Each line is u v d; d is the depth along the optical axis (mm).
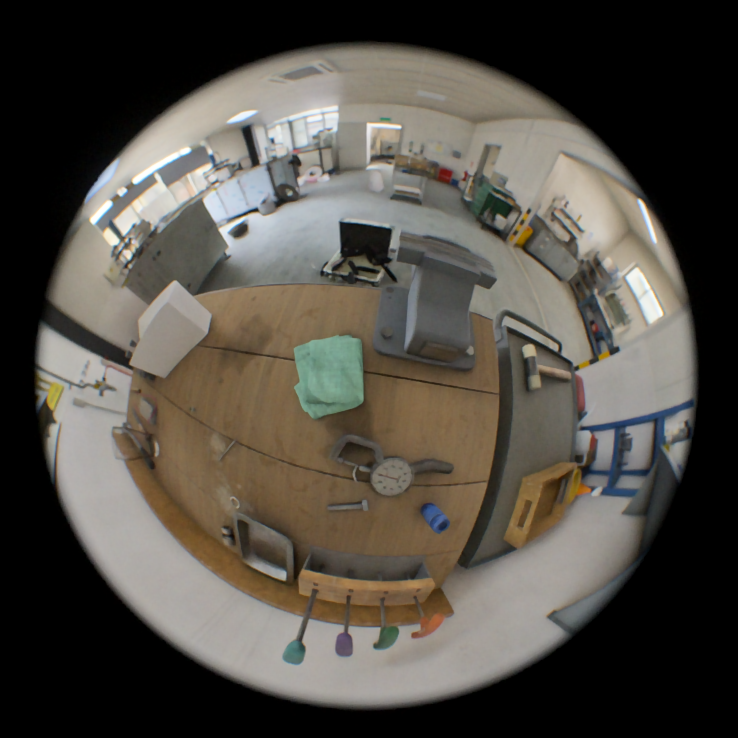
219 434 230
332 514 207
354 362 246
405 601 96
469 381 261
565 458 243
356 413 248
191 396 244
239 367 262
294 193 1865
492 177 1211
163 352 201
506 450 257
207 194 962
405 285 1324
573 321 1456
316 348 250
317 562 172
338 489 219
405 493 218
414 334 206
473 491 214
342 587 110
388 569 171
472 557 183
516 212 1180
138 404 220
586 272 1079
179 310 177
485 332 286
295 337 276
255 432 236
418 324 204
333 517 206
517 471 252
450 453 233
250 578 105
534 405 290
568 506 232
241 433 234
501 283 1429
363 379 260
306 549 183
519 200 955
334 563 174
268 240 1561
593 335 1292
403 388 257
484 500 261
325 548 186
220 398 247
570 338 1333
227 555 132
